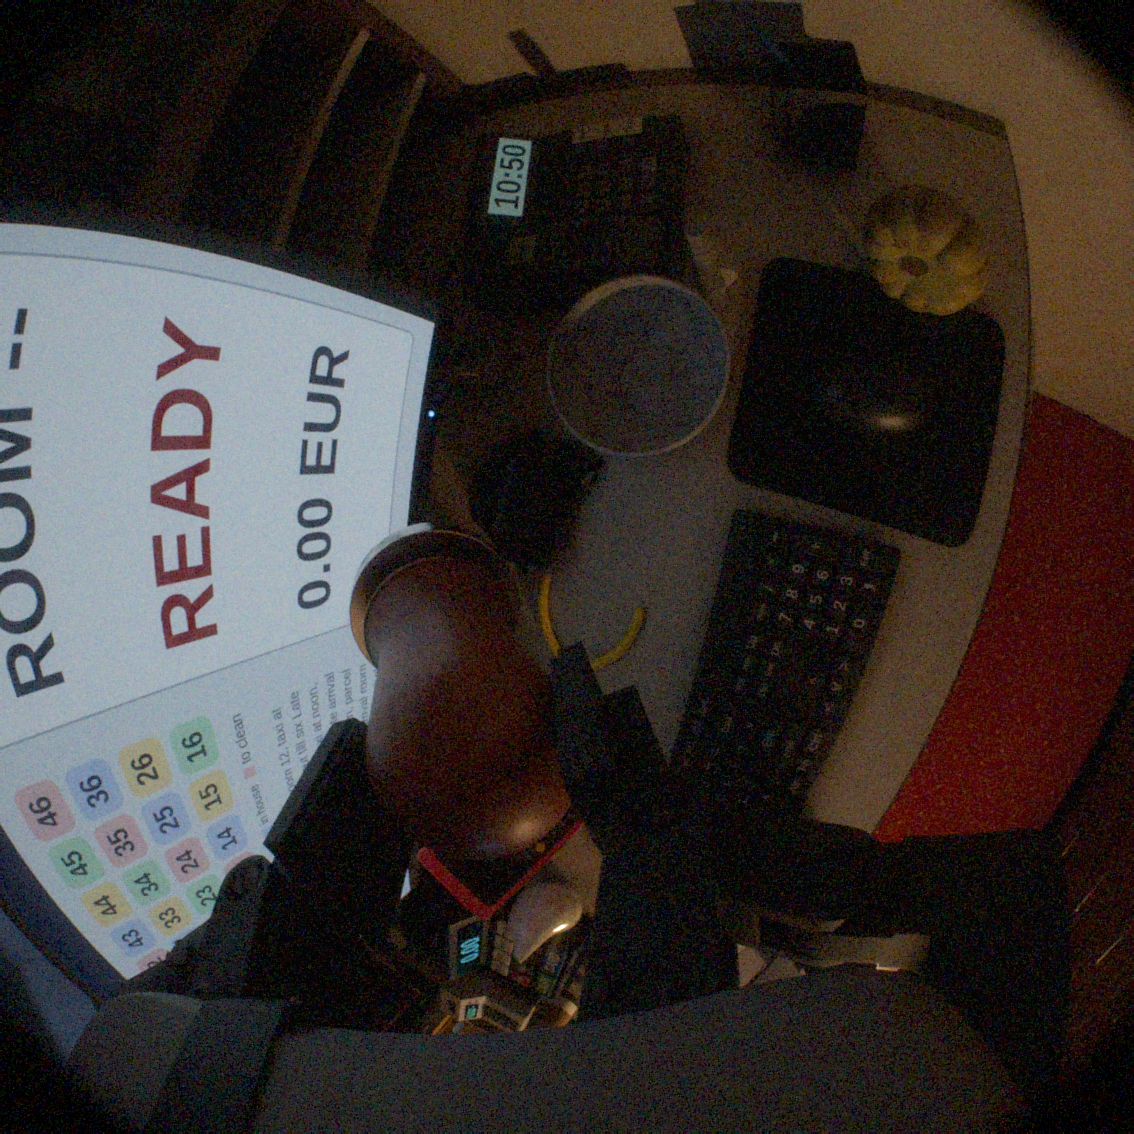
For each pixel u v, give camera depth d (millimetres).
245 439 161
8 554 71
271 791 207
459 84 305
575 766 54
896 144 203
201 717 162
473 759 65
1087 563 633
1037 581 716
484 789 64
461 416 421
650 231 271
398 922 702
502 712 71
